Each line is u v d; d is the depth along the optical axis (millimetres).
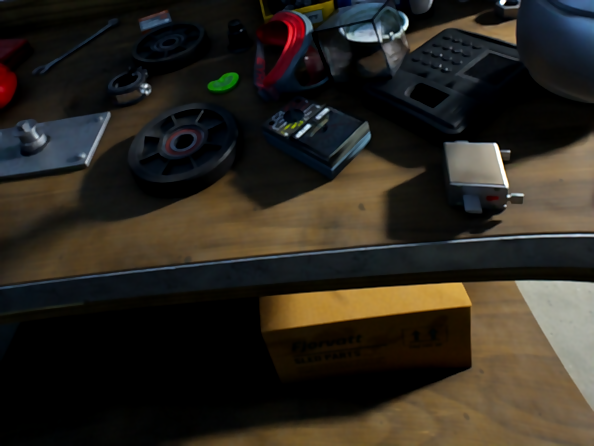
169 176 486
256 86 593
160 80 695
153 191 493
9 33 995
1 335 1427
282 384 915
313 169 478
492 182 385
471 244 381
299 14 615
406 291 810
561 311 1146
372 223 411
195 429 898
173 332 1051
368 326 805
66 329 1122
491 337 911
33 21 974
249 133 547
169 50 723
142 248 447
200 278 429
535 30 226
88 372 1029
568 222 377
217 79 661
